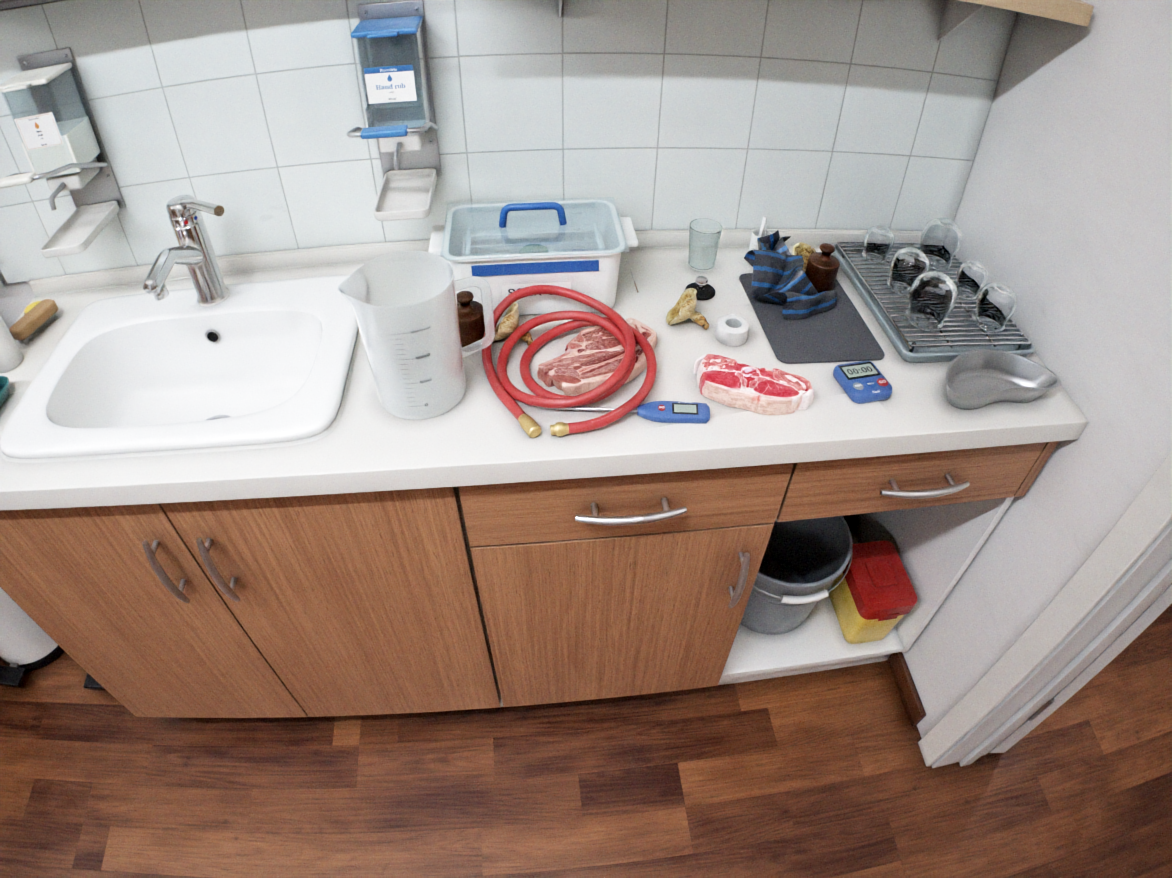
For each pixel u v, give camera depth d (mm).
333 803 1287
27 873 1093
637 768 1374
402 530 923
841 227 1203
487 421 871
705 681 1380
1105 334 866
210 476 789
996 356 957
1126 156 779
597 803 1320
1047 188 949
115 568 916
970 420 901
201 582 960
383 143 932
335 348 940
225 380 1074
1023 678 1061
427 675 1227
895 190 1158
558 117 1011
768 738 1424
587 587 1073
